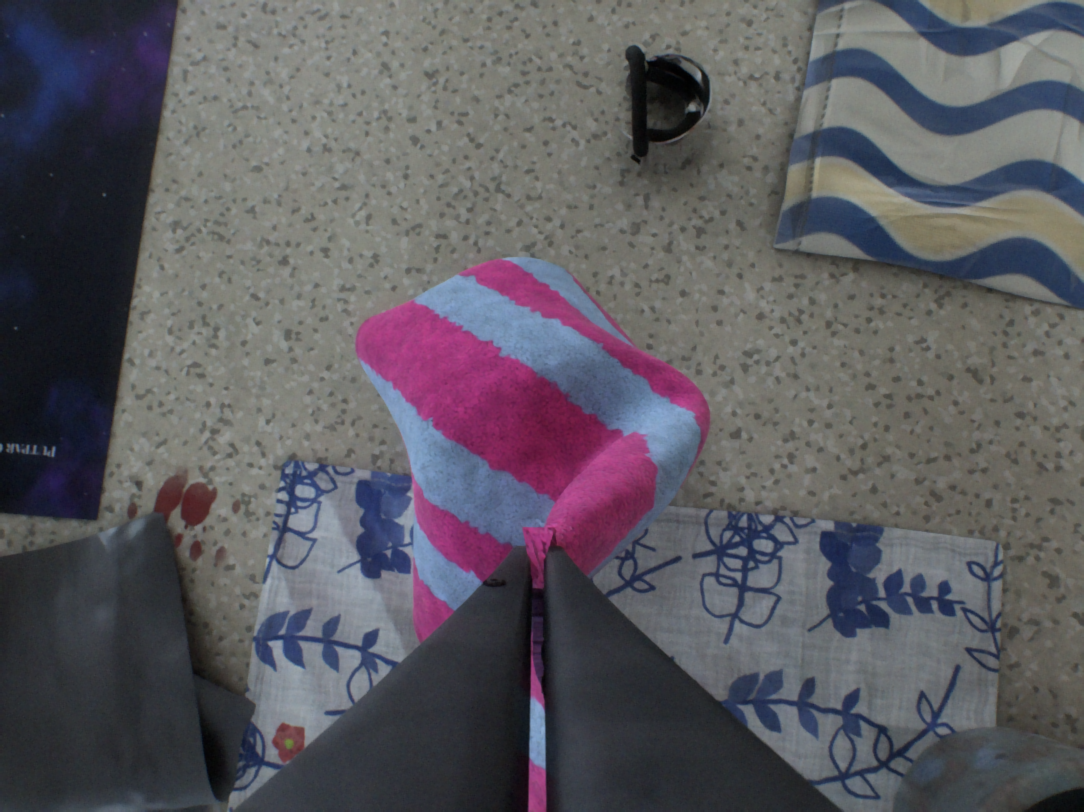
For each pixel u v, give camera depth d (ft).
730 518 1.048
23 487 1.134
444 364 0.816
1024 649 0.996
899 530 1.027
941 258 1.054
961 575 1.012
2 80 1.246
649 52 1.169
